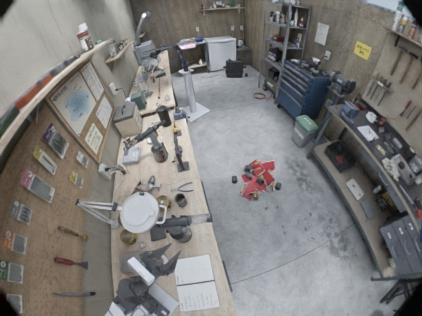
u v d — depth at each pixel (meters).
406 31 0.477
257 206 1.652
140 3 2.493
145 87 1.888
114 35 1.548
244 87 3.234
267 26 2.603
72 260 0.472
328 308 0.840
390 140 0.971
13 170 0.315
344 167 1.557
